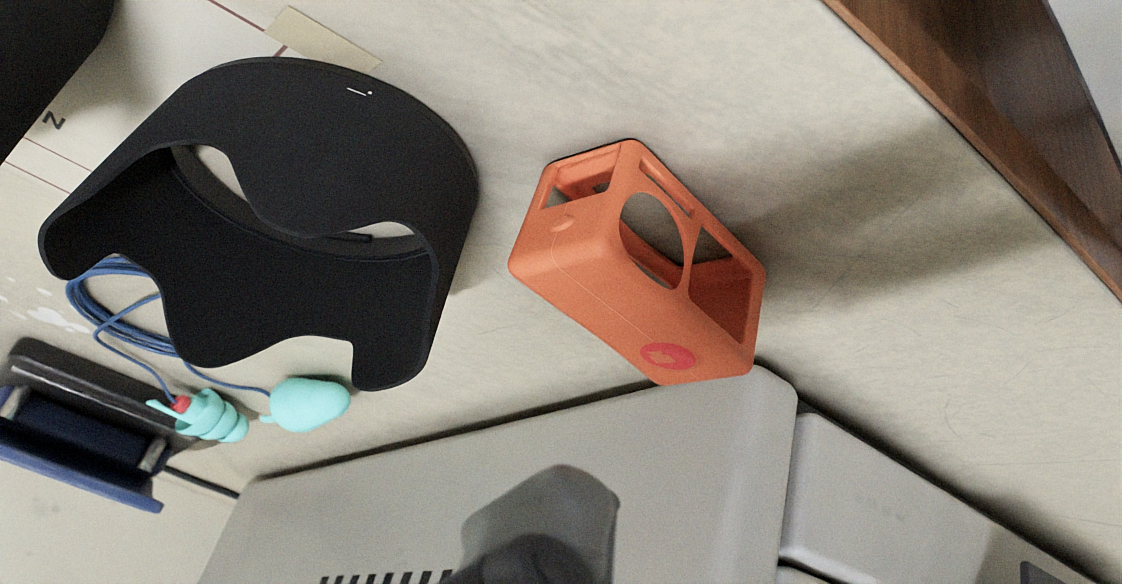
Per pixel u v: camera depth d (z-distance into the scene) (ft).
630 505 1.030
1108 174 1.366
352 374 0.893
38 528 1.936
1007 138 0.772
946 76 0.723
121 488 1.471
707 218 0.843
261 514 1.749
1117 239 1.240
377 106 0.754
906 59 0.672
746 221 0.866
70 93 0.869
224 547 1.779
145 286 1.225
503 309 1.099
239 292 0.950
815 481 1.018
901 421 1.171
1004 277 0.864
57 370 1.479
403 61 0.758
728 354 0.813
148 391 1.556
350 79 0.758
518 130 0.811
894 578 1.054
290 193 0.660
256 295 0.956
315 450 1.704
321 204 0.669
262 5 0.725
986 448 1.197
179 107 0.729
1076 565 1.554
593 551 0.358
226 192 0.966
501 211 0.924
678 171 0.821
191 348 0.900
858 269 0.899
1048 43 1.458
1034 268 0.843
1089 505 1.309
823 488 1.023
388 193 0.718
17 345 1.470
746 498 0.941
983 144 0.721
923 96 0.694
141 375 1.535
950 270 0.872
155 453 1.655
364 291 0.964
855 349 1.034
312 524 1.564
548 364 1.206
